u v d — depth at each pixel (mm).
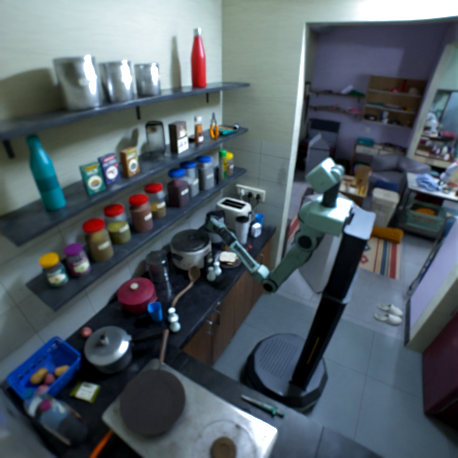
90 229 1028
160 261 1535
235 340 2195
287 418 965
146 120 1326
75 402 996
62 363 1135
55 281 960
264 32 1476
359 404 1704
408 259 3037
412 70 4059
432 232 3245
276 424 948
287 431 924
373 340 2141
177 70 1391
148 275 1663
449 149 4251
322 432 916
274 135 1794
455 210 4083
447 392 1442
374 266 2942
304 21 1341
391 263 2978
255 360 1775
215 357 1884
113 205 1191
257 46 1540
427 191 2983
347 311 2423
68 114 774
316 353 1353
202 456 790
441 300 1703
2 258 893
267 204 2107
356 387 1809
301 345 1864
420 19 1104
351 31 4227
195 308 1450
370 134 4944
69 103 819
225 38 1609
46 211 873
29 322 1053
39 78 826
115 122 1167
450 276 1672
